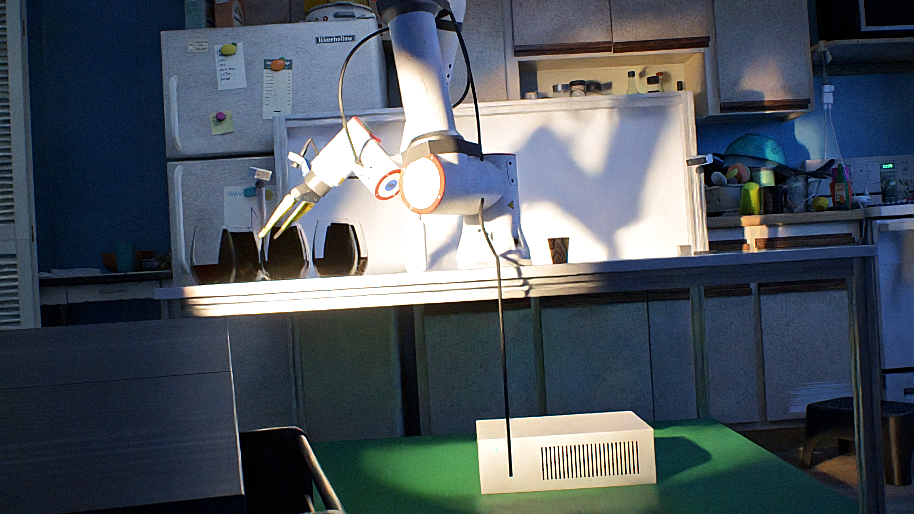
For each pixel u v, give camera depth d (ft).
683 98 9.787
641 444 7.030
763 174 11.584
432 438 9.523
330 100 10.121
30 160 10.530
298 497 2.578
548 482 7.028
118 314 12.675
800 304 10.852
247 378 10.055
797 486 6.632
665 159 9.911
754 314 10.898
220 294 5.636
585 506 6.496
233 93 10.093
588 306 10.783
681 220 9.903
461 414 10.725
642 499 6.582
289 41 10.118
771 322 10.840
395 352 10.154
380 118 9.790
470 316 10.744
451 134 5.456
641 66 12.895
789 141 12.965
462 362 10.734
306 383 10.071
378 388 10.092
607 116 9.917
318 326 10.084
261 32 10.111
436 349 10.728
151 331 2.300
